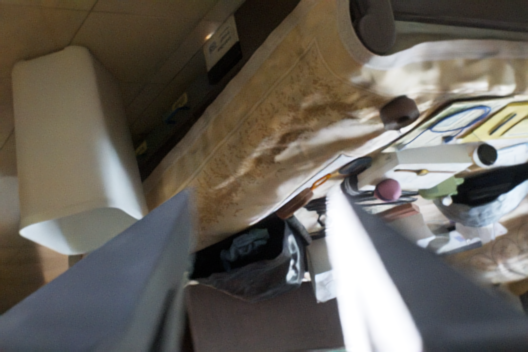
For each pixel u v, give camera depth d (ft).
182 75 9.639
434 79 6.899
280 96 7.183
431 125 7.433
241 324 13.041
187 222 0.545
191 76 9.708
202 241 9.399
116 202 8.009
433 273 0.444
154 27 8.539
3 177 11.321
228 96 7.947
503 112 7.653
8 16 7.829
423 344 0.369
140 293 0.429
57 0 7.751
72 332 0.394
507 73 7.247
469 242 11.962
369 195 9.047
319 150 7.574
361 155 7.667
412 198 9.493
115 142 8.530
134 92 9.789
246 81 7.652
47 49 8.515
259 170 8.011
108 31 8.430
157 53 9.048
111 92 8.919
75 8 7.933
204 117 8.330
